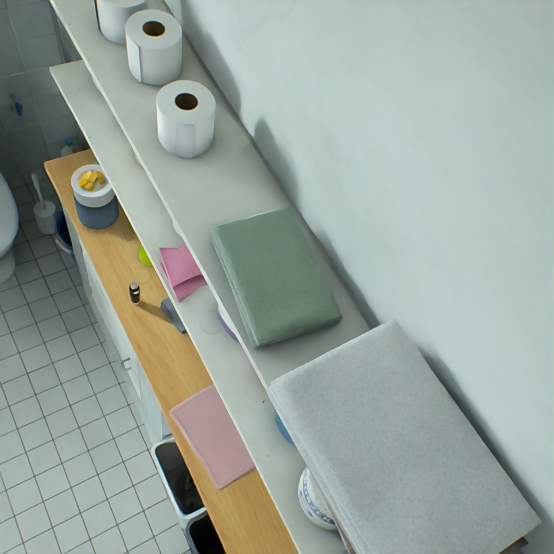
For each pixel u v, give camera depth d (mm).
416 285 1011
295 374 981
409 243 985
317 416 955
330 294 1160
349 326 1180
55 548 2499
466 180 819
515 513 923
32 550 2487
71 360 2848
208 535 2553
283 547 1704
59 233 2872
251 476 1777
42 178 3281
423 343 1059
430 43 789
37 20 2632
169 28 1347
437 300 976
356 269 1169
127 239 2082
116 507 2590
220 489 1749
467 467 945
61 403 2755
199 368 1904
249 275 1149
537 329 808
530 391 866
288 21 1064
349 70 959
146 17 1353
